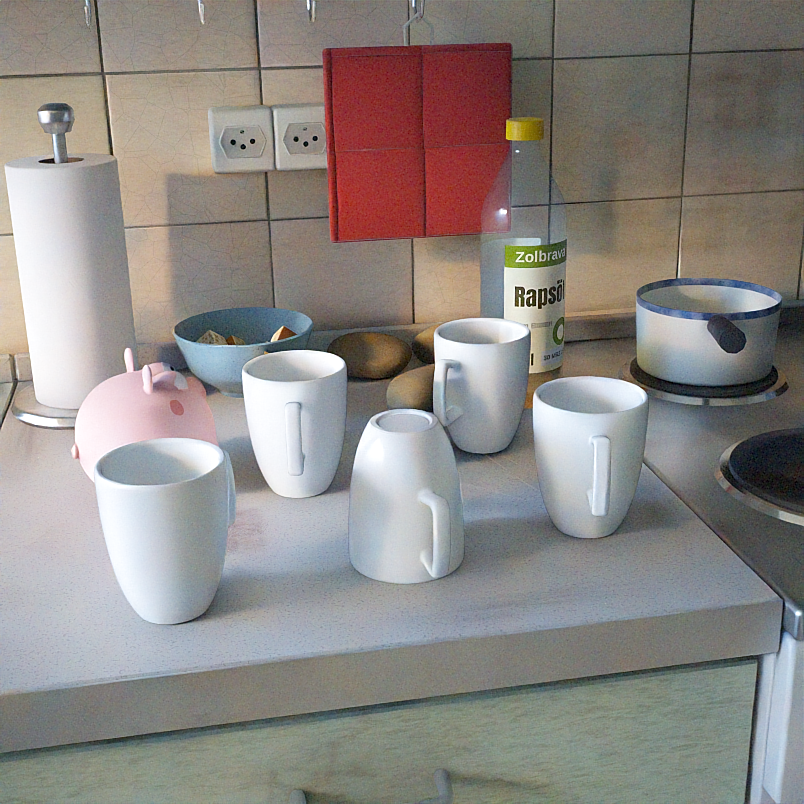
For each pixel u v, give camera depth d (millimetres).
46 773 712
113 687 680
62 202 1020
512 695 758
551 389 850
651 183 1270
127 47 1123
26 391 1137
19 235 1044
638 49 1218
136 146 1155
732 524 854
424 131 1149
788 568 789
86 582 791
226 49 1141
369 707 746
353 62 1115
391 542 769
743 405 1092
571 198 1259
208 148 1169
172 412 884
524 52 1197
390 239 1178
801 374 1173
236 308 1209
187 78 1143
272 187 1194
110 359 1082
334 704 712
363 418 1080
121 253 1074
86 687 676
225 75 1149
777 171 1293
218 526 718
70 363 1069
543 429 812
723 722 799
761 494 885
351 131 1135
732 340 942
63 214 1024
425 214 1175
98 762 716
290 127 1138
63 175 1013
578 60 1210
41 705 675
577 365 1216
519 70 1202
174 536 696
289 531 859
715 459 970
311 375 940
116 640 720
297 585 781
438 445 768
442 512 740
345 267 1236
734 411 1077
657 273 1307
